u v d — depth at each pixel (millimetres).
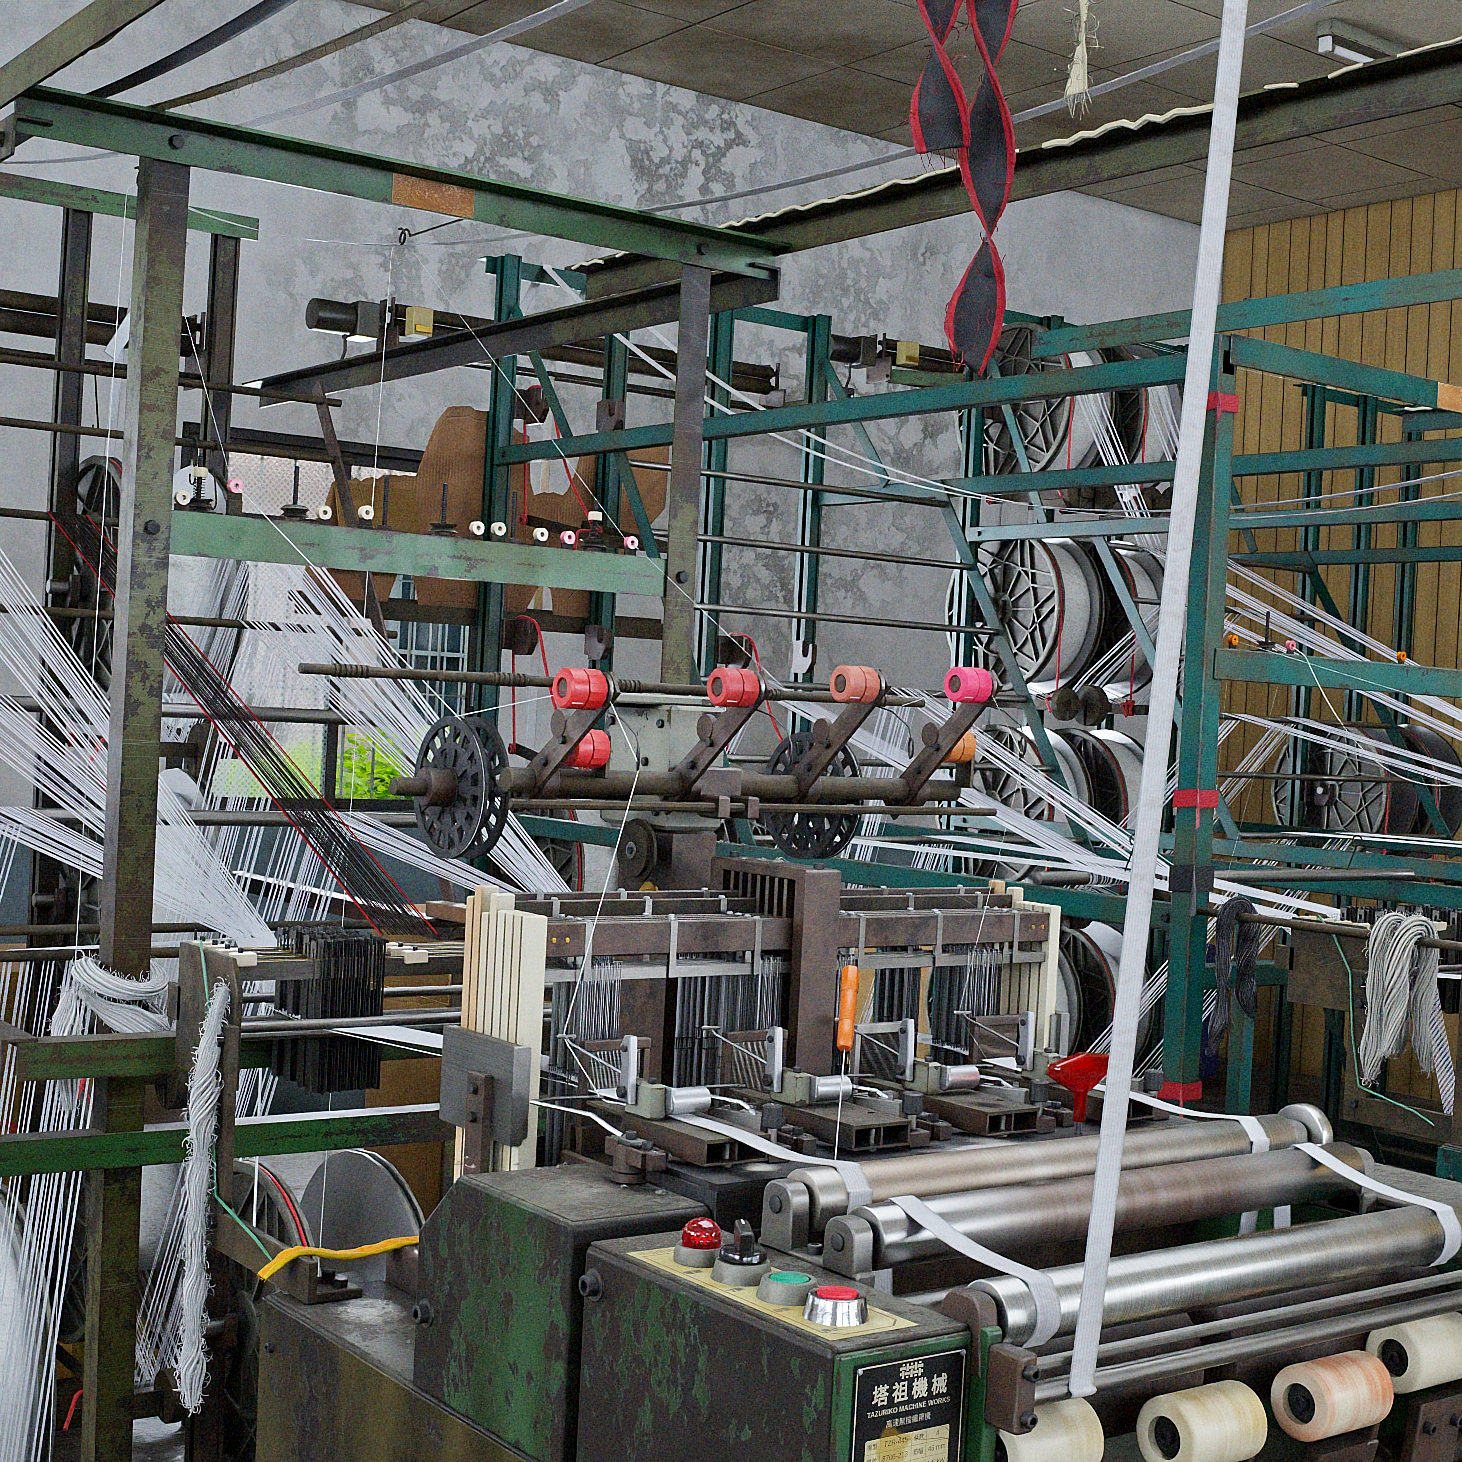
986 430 5961
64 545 3572
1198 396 1198
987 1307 1228
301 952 2033
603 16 6568
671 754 1891
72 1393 3936
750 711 1783
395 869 6771
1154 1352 1357
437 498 4738
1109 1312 1282
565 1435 1386
